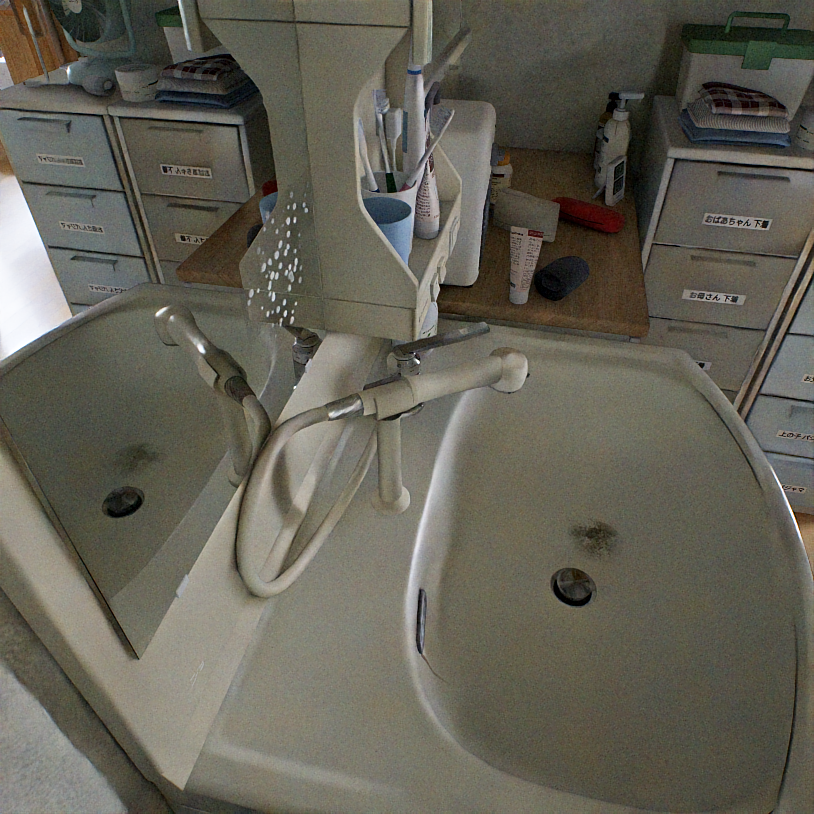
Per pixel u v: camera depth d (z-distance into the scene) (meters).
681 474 0.929
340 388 0.831
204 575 0.515
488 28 1.484
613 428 0.992
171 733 0.498
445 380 0.665
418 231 0.815
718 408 0.883
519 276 1.016
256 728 0.555
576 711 0.704
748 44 1.232
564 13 1.431
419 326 0.721
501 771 0.534
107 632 0.393
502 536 0.891
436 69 1.129
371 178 0.702
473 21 1.481
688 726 0.679
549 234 1.194
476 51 1.521
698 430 0.913
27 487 0.309
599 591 0.833
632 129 1.556
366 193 0.717
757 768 0.569
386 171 0.750
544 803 0.511
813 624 0.626
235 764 0.526
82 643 0.369
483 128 0.935
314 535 0.699
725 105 1.176
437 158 0.875
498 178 1.318
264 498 0.621
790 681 0.599
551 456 0.993
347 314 0.712
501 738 0.666
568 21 1.439
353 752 0.540
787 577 0.676
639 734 0.680
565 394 0.994
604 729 0.686
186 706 0.517
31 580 0.321
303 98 0.568
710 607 0.774
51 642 0.363
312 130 0.585
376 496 0.748
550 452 0.997
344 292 0.694
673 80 1.469
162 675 0.470
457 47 1.276
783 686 0.606
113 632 0.399
